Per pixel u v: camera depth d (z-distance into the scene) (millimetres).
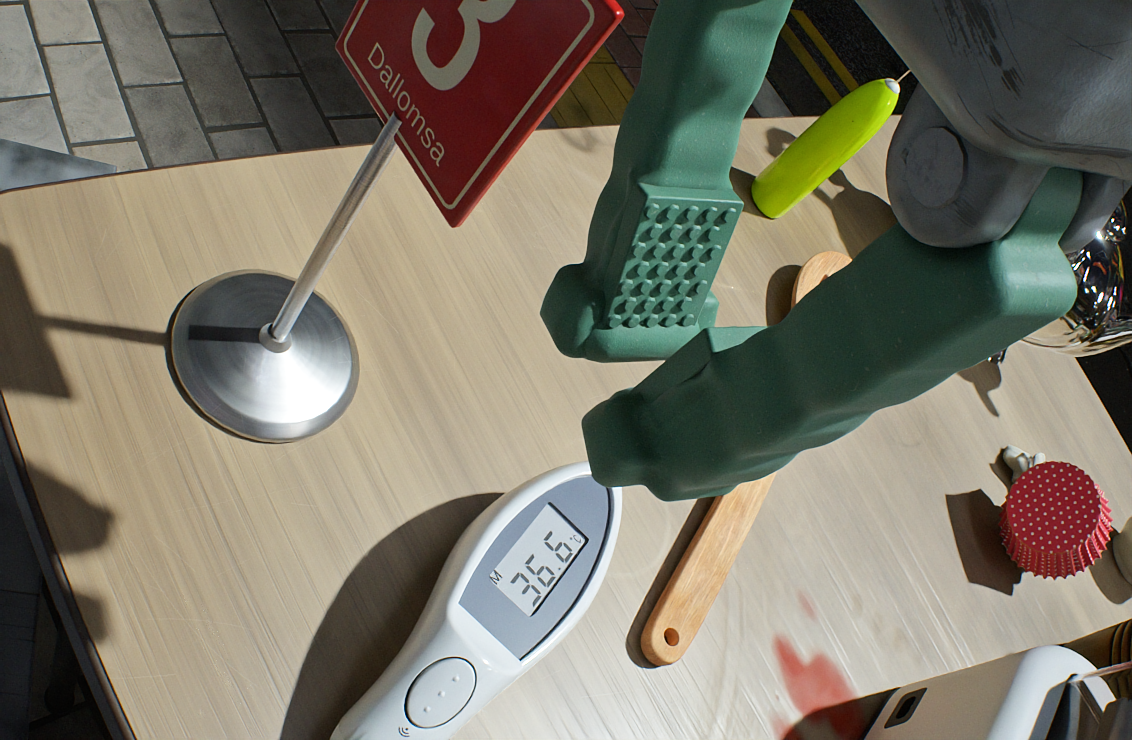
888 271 108
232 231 328
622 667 327
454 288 374
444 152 214
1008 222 93
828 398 120
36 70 1161
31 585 385
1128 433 2640
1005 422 582
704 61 149
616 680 323
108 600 242
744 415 137
